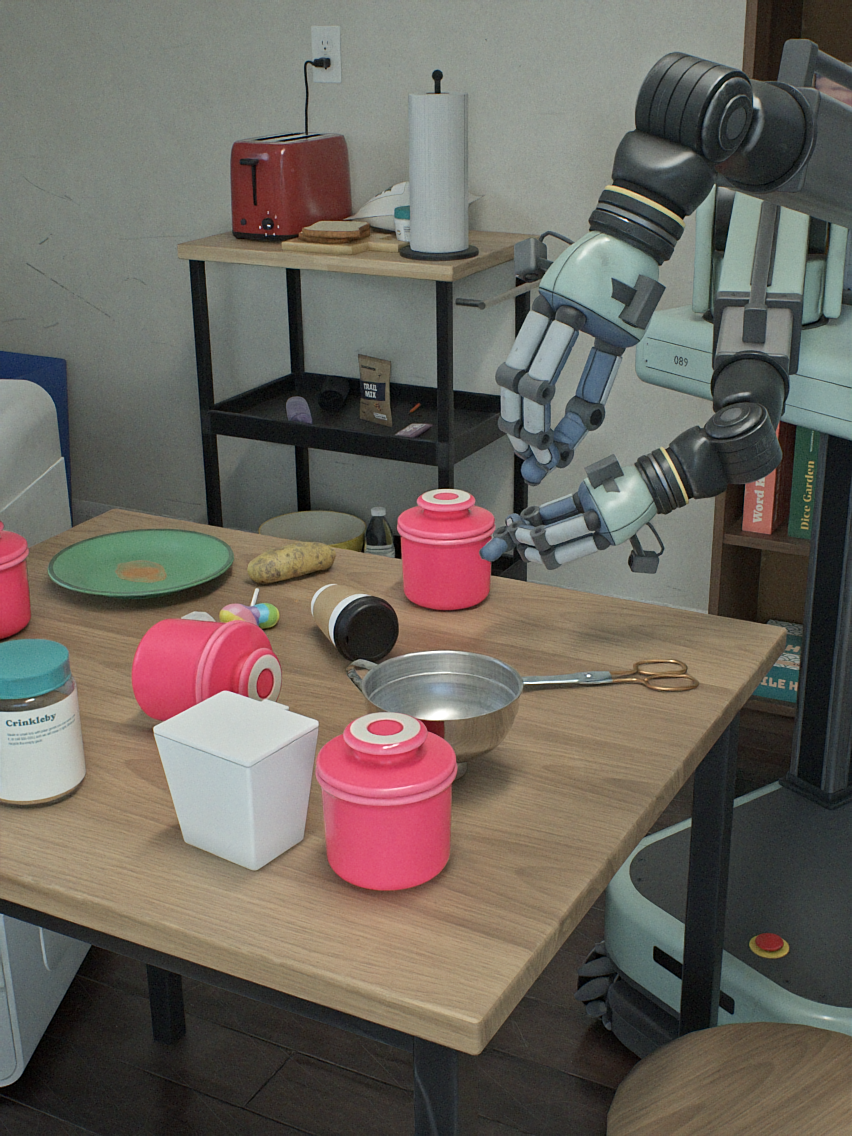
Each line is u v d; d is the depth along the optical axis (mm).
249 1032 2118
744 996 1792
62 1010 2168
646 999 1997
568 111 2988
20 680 1155
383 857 1063
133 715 1347
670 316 1841
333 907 1065
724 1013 1828
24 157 3659
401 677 1268
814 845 2065
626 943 1960
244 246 2984
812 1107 1309
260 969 1020
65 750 1194
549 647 1474
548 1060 2056
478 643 1485
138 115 3464
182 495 3794
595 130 2975
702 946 1616
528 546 1436
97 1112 1972
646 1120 1292
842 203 1107
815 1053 1371
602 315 977
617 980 2053
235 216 3037
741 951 1843
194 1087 2014
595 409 1032
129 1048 2089
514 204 3109
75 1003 2183
